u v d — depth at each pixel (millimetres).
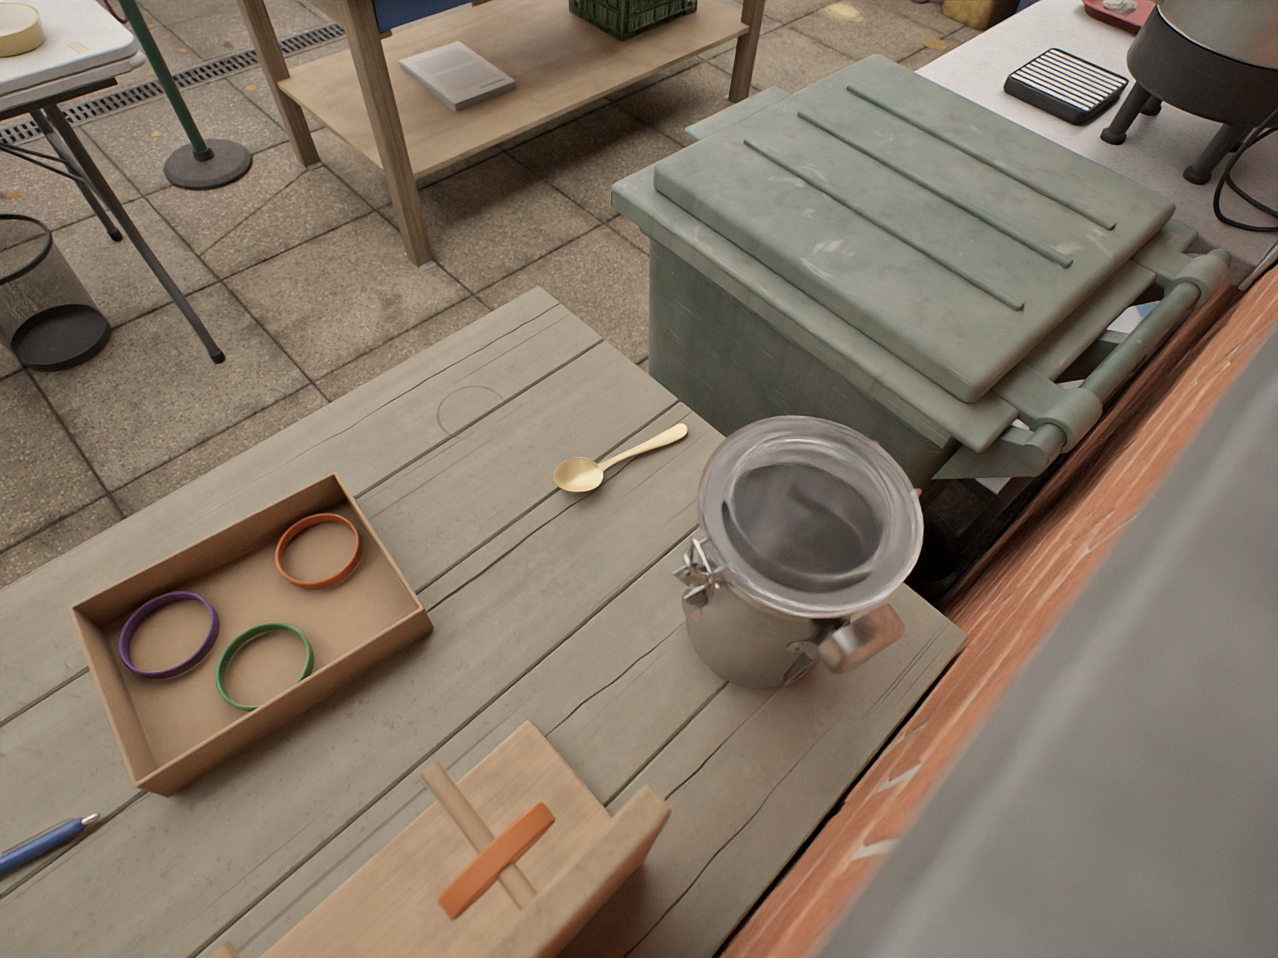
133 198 2128
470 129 1953
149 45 1921
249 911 434
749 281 743
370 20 1502
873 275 705
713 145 819
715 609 445
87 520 1522
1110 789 70
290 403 1727
